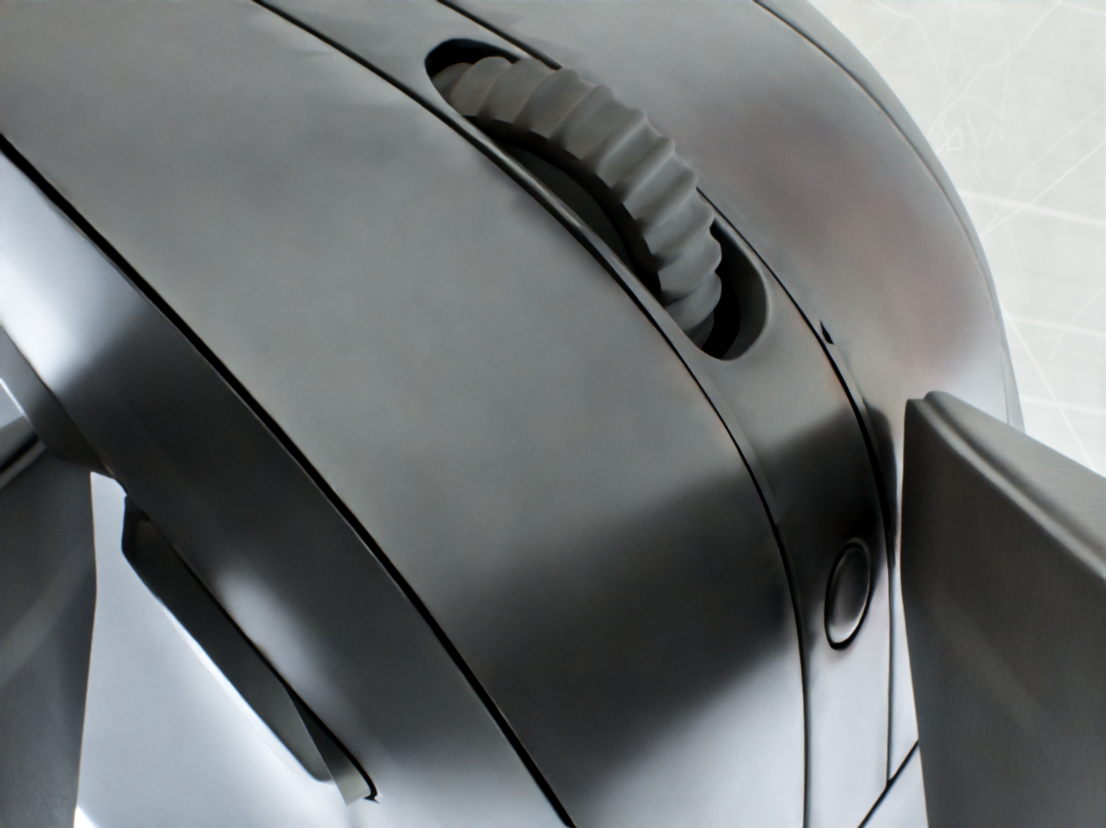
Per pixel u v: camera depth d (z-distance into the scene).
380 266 0.103
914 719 0.141
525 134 0.112
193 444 0.099
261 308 0.097
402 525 0.098
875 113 0.142
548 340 0.107
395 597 0.098
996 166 0.177
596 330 0.110
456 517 0.100
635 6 0.131
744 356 0.117
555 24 0.124
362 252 0.102
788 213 0.125
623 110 0.115
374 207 0.104
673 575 0.110
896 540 0.130
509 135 0.113
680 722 0.112
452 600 0.099
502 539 0.102
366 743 0.110
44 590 0.114
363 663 0.103
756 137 0.127
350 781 0.114
